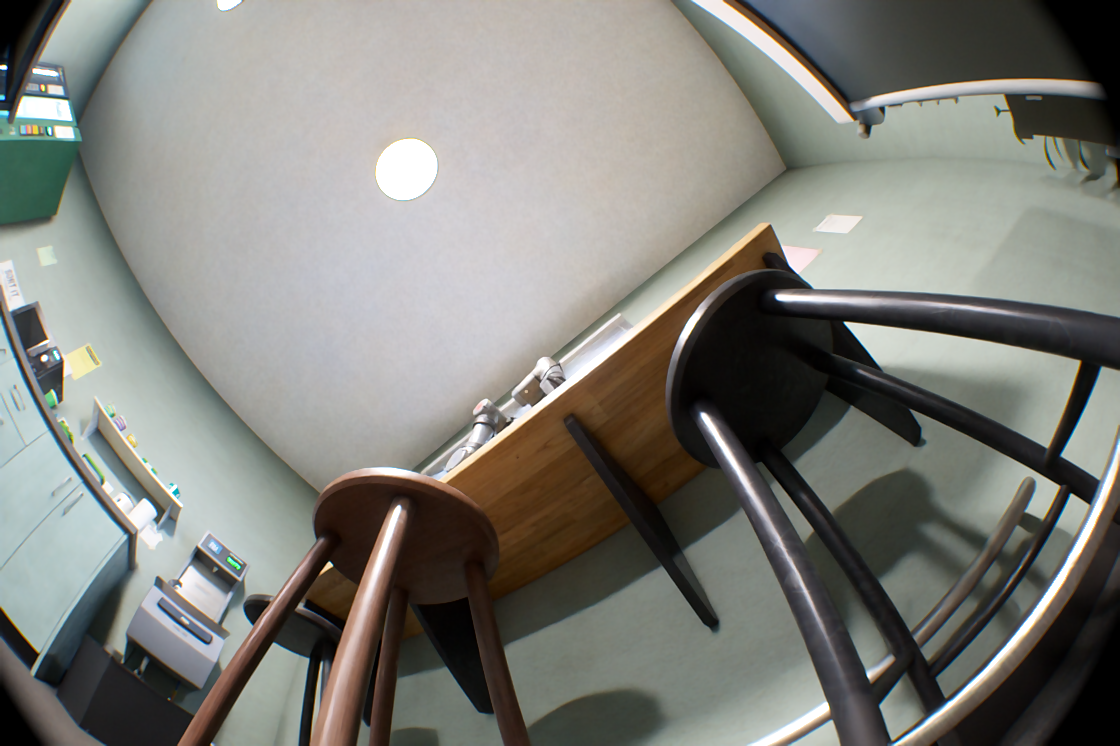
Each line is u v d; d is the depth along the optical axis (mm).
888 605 215
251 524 1725
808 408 486
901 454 467
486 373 2285
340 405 2239
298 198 1704
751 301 404
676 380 437
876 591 237
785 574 194
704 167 1934
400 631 459
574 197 1945
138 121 1049
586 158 1862
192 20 819
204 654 699
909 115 768
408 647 993
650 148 1866
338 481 442
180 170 1388
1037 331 63
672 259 2144
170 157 1315
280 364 2070
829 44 328
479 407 1163
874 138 1085
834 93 440
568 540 886
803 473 636
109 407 984
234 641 1065
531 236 2005
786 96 1435
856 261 914
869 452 534
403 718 709
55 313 717
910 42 179
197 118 1269
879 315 216
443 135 1715
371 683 838
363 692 166
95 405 879
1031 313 67
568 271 2108
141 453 1186
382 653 413
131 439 1080
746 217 1837
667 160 1903
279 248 1795
